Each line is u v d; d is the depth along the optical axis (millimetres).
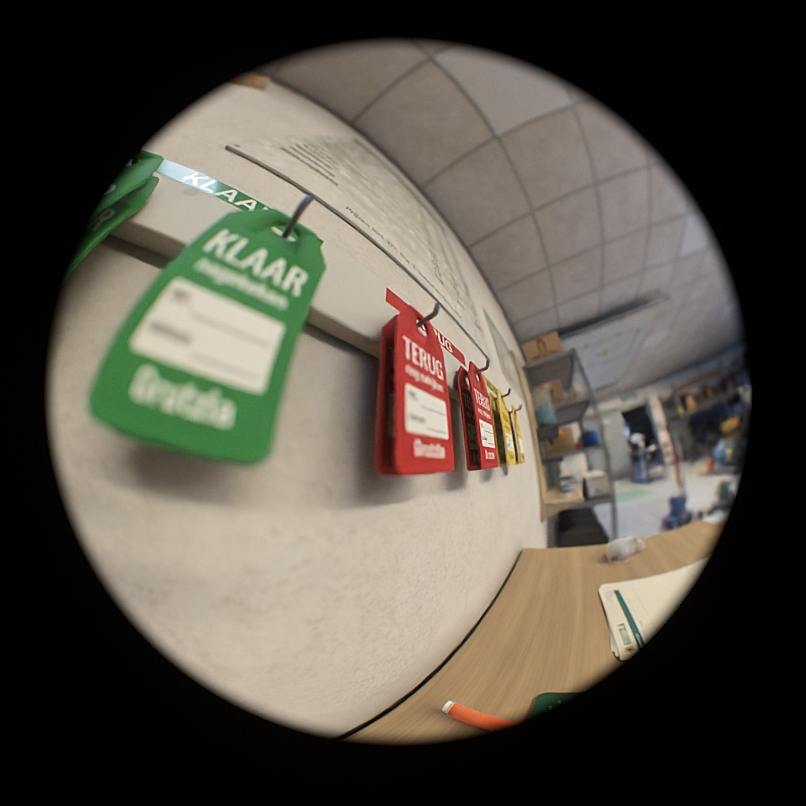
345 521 91
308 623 53
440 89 290
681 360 2000
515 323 2036
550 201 786
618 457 3718
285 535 67
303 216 127
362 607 75
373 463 118
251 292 53
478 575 170
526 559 274
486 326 604
